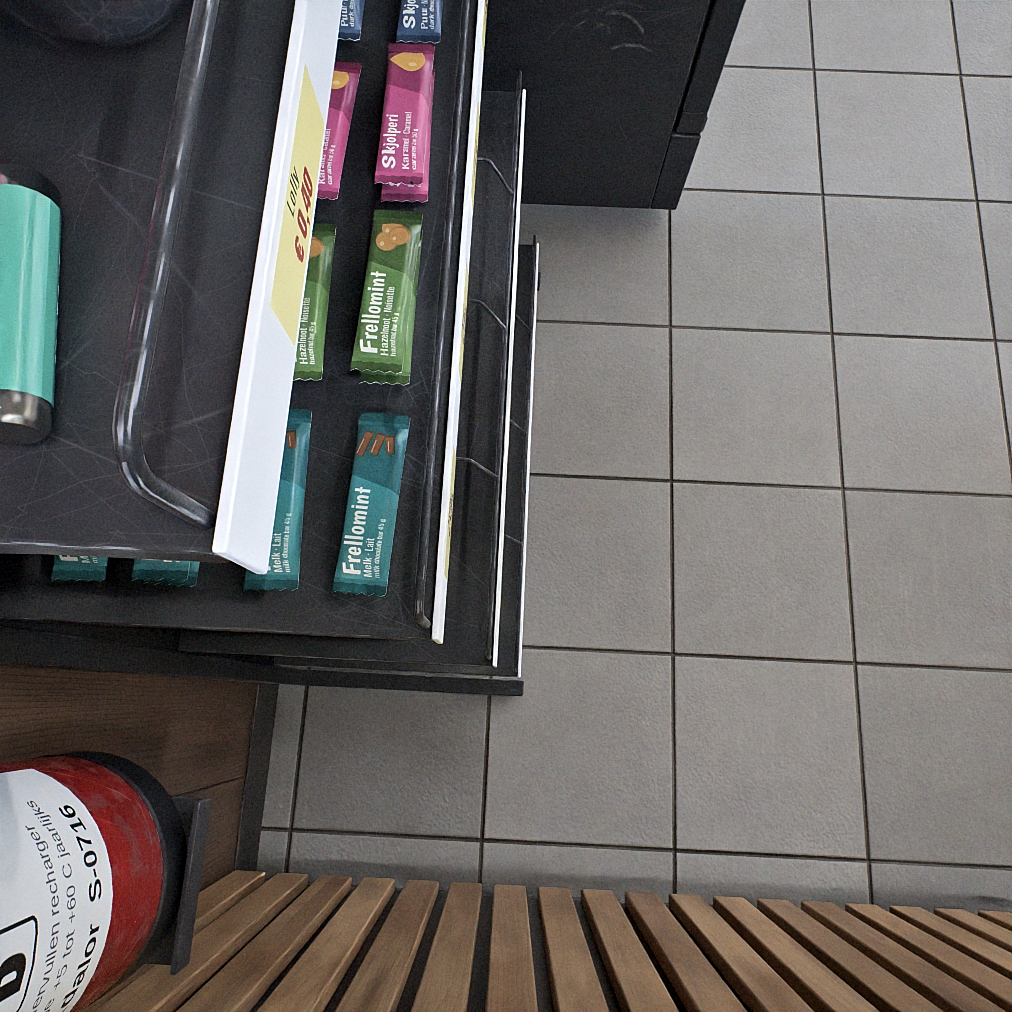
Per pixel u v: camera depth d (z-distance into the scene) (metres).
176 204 0.163
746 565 1.262
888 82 1.515
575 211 1.439
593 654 1.225
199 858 0.482
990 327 1.374
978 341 1.367
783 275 1.403
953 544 1.270
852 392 1.342
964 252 1.414
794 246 1.418
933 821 1.158
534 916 0.937
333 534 0.458
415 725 1.197
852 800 1.166
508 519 1.119
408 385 0.483
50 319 0.197
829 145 1.476
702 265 1.408
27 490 0.195
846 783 1.173
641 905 0.945
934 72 1.521
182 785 0.875
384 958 0.709
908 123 1.489
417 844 1.152
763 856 1.146
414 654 0.754
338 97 0.519
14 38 0.232
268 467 0.215
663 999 0.644
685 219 1.434
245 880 0.969
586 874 1.140
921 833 1.154
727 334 1.372
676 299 1.390
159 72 0.229
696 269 1.406
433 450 0.422
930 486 1.297
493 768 1.180
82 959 0.367
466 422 0.817
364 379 0.476
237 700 1.041
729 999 0.651
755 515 1.284
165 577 0.425
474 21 0.558
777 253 1.415
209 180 0.219
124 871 0.410
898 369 1.353
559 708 1.203
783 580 1.255
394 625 0.444
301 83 0.229
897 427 1.325
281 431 0.225
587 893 0.991
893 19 1.555
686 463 1.308
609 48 1.055
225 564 0.453
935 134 1.482
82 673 0.659
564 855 1.147
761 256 1.413
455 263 0.506
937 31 1.547
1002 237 1.422
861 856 1.146
